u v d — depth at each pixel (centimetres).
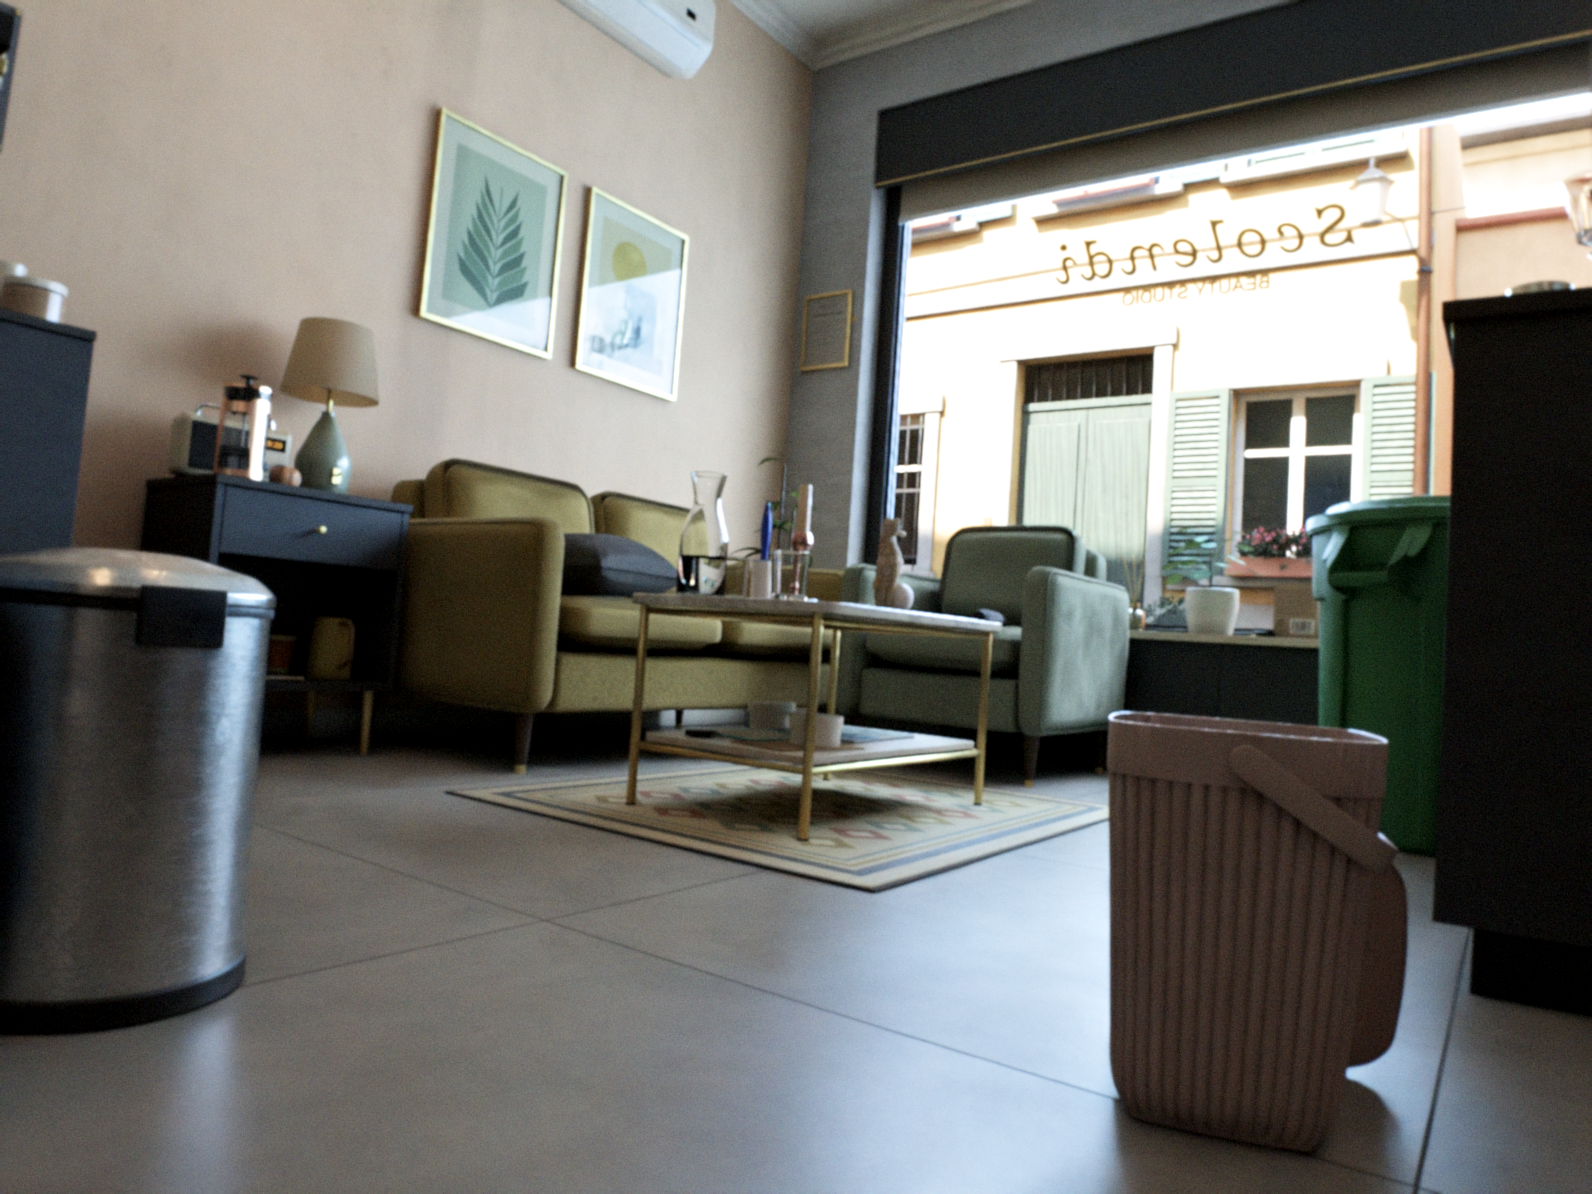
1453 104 314.6
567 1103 74.8
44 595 79.2
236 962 91.5
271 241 259.8
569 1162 66.4
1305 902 72.6
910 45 423.4
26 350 188.0
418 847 154.8
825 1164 68.6
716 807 208.7
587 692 248.9
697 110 390.9
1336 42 328.6
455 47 302.5
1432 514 204.4
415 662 255.6
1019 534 326.3
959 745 230.2
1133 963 77.4
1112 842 79.9
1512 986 112.3
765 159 426.0
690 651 307.8
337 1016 87.5
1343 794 72.0
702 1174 66.2
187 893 85.1
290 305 264.5
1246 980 73.8
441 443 303.3
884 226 437.3
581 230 345.3
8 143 211.9
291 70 262.1
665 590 279.2
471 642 243.4
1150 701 327.7
